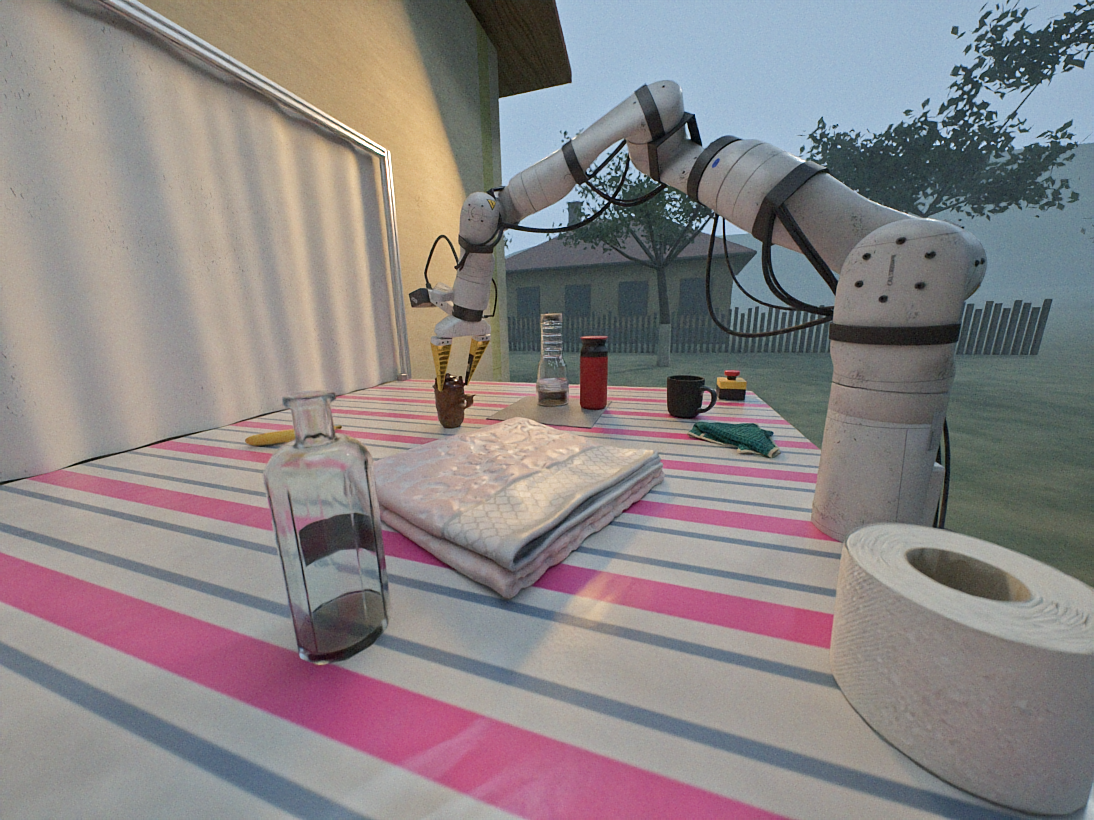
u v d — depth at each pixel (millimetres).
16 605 344
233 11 945
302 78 1131
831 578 355
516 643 292
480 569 347
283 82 1076
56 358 670
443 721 237
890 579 218
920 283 329
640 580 358
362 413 1012
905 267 336
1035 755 181
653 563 382
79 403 701
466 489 461
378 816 193
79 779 211
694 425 809
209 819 193
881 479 376
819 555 389
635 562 384
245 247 963
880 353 361
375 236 1398
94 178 704
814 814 190
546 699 249
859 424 382
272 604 338
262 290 1008
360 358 1346
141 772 214
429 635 302
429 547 395
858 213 412
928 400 351
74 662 285
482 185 2275
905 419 358
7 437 617
